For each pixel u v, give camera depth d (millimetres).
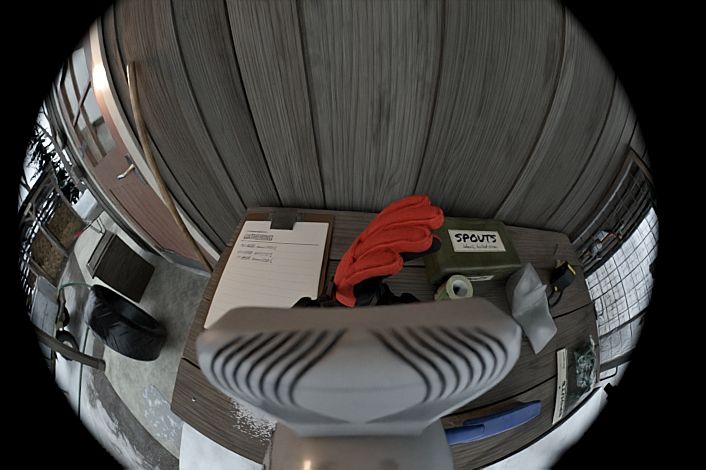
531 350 172
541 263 279
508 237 274
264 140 335
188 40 146
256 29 160
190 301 1061
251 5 122
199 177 436
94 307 343
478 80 176
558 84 93
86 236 1820
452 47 147
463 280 245
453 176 333
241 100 265
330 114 282
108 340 335
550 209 308
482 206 374
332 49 192
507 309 239
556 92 107
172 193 510
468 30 115
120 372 512
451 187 355
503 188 318
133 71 137
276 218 409
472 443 101
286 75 225
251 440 138
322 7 136
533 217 350
